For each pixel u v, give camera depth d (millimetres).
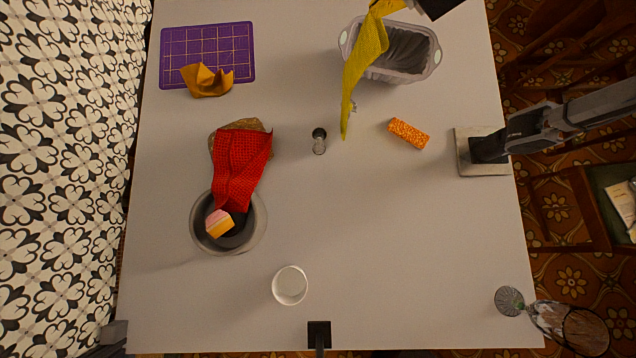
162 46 689
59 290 452
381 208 602
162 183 618
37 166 421
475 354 1286
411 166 621
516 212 598
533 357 1282
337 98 658
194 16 710
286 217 599
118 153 603
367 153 628
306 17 707
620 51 1613
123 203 1195
